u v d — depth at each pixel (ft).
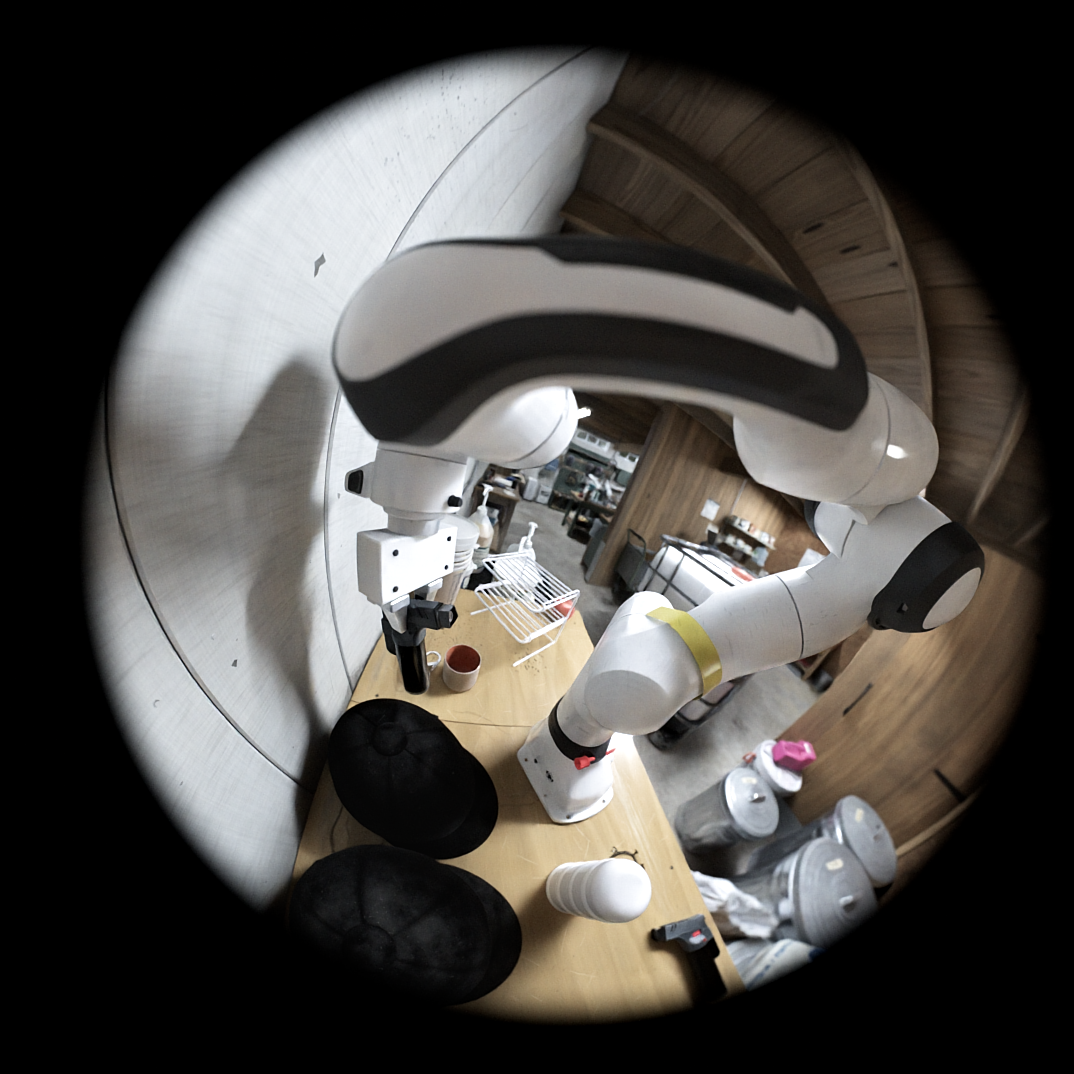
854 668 2.321
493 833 0.688
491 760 1.078
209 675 0.177
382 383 0.192
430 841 0.507
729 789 2.101
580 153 0.800
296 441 0.438
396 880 0.228
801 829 1.356
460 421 0.273
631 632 0.823
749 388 0.194
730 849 1.808
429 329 0.173
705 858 1.724
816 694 7.053
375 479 0.532
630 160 0.883
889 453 0.232
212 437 0.177
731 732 4.645
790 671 8.577
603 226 1.744
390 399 0.207
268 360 0.244
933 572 0.205
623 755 1.359
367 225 0.245
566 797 0.881
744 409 0.236
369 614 1.282
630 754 1.378
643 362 0.193
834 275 1.037
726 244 1.572
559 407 0.464
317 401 0.465
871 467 0.264
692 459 9.205
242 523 0.306
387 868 0.259
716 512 10.645
